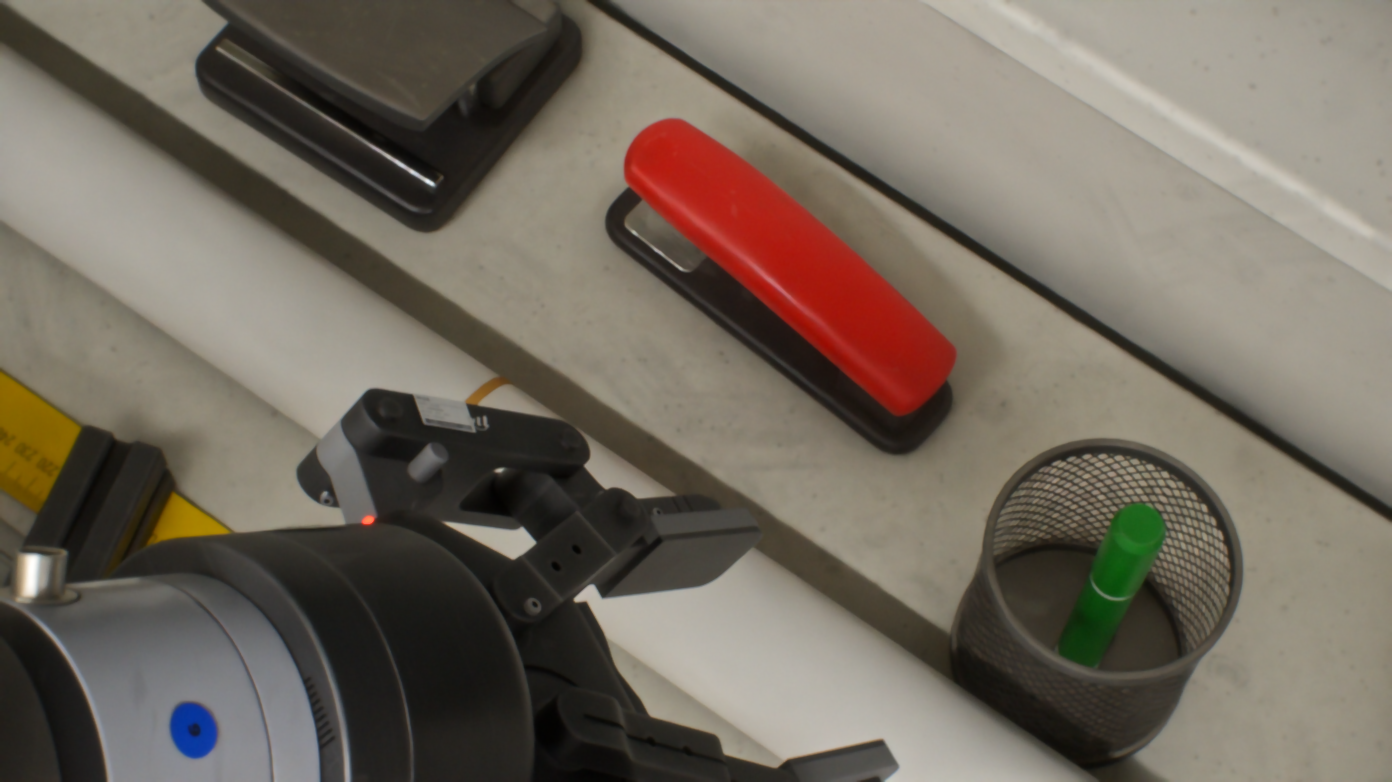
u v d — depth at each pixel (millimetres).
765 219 889
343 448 495
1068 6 693
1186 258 889
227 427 911
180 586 410
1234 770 870
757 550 860
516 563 480
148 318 904
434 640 423
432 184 935
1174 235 882
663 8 989
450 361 875
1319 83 685
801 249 887
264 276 881
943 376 886
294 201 951
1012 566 896
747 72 985
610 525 520
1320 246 684
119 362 920
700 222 889
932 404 916
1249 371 921
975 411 924
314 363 871
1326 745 876
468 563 484
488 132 948
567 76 976
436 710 417
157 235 887
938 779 815
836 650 831
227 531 891
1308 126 680
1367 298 839
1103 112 700
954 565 898
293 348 874
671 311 937
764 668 830
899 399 881
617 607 846
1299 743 875
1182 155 692
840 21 913
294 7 904
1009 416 924
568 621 493
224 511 897
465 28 916
